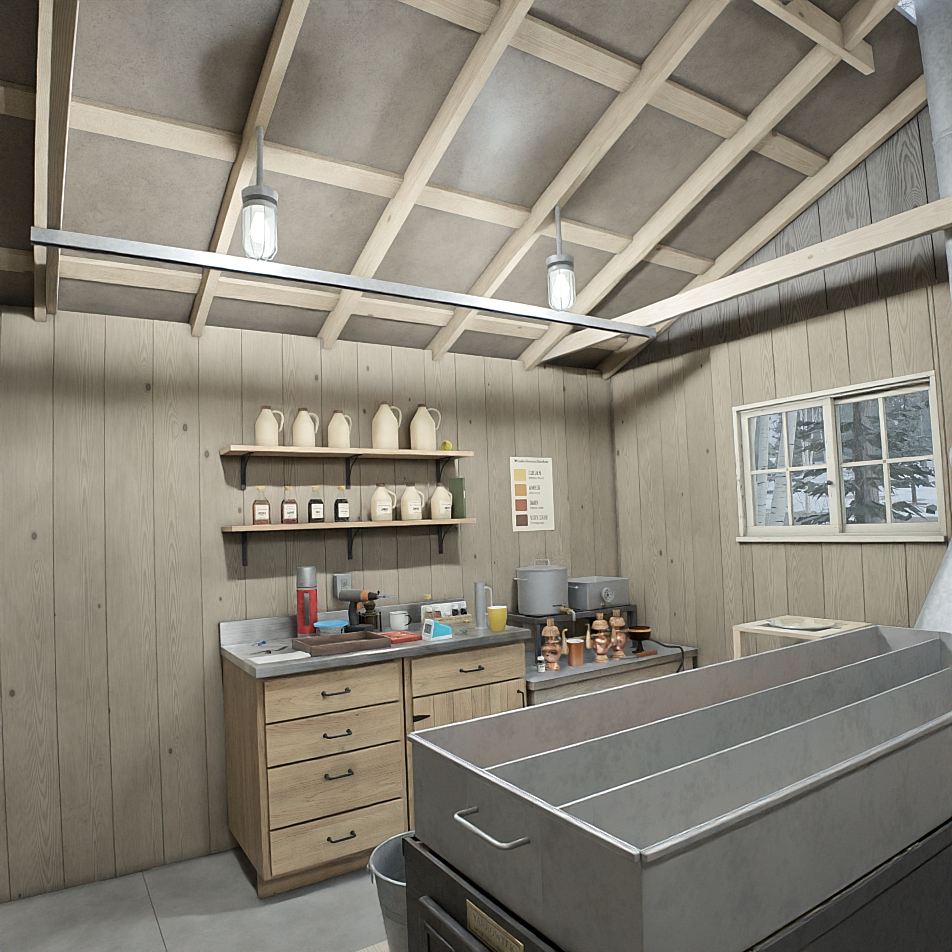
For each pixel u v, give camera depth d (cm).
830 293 308.9
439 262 309.0
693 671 174.3
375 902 247.6
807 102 268.1
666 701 168.4
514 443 389.8
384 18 200.2
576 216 301.6
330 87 217.1
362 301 318.6
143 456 285.0
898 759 114.5
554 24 214.4
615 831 104.4
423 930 118.0
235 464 305.6
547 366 406.4
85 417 274.0
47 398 266.9
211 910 243.2
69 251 251.3
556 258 272.6
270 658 262.5
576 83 237.3
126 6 178.7
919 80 266.9
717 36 231.2
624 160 276.8
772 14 227.1
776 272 263.8
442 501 343.7
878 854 109.6
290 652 275.5
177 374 294.5
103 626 272.4
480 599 320.7
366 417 341.6
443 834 120.6
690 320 378.0
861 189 295.3
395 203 263.8
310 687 258.2
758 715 156.3
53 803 257.8
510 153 260.2
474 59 215.5
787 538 325.2
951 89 219.6
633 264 326.8
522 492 390.1
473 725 138.2
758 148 284.2
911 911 113.0
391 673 276.5
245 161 223.5
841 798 104.2
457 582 363.5
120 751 272.2
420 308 335.1
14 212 229.3
